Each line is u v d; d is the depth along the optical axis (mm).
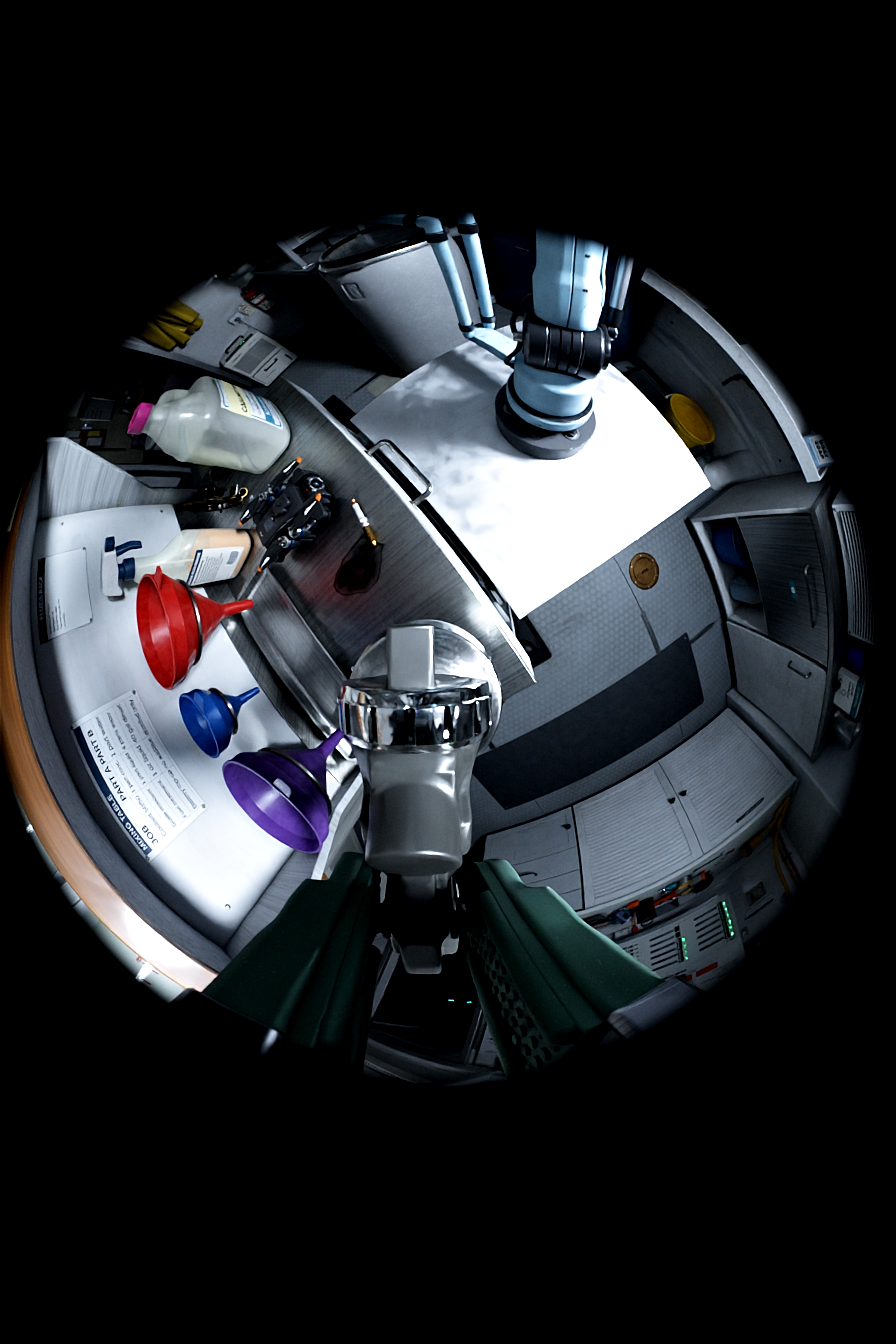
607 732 1324
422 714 50
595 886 844
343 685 60
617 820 1121
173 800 193
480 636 368
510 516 386
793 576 283
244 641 431
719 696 1071
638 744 1298
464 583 351
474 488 384
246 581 433
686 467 263
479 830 1775
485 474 372
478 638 369
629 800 1176
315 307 558
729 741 856
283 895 194
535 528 383
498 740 1493
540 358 137
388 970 1116
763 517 328
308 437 325
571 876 989
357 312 373
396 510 340
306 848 260
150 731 210
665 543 964
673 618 1060
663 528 943
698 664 1075
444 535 757
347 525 360
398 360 749
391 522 346
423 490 401
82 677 129
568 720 1359
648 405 238
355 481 337
